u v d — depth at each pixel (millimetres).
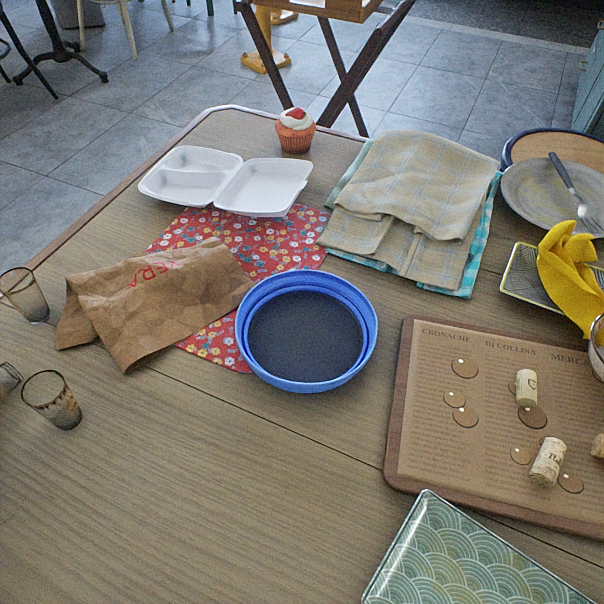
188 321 625
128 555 451
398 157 812
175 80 2647
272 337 606
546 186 814
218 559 450
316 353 593
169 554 452
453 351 591
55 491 488
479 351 591
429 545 453
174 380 573
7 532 463
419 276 670
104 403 552
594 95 1875
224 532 465
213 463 509
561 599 420
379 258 681
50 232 1845
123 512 476
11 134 2280
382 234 696
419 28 3149
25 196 1983
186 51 2885
